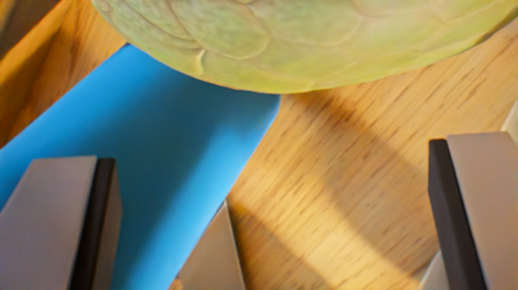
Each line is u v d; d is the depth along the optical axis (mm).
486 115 326
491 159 119
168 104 323
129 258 294
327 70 215
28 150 301
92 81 327
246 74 215
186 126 323
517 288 100
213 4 197
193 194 316
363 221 388
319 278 425
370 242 394
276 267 435
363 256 401
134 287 291
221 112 332
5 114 432
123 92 321
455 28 219
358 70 222
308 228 408
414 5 201
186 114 325
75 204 114
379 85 341
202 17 199
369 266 403
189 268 402
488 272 102
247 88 226
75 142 305
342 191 383
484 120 327
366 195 378
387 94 341
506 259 104
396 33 207
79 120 311
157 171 311
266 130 356
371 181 372
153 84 325
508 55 307
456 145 121
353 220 391
